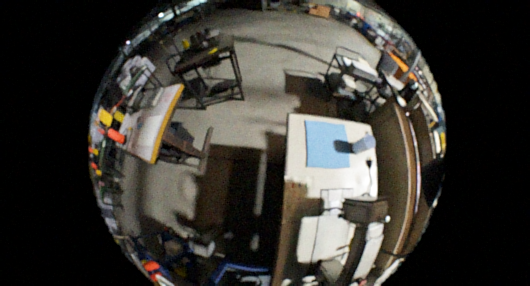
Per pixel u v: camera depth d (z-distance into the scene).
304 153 0.527
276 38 2.137
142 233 0.901
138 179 1.214
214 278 0.465
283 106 1.494
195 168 1.276
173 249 0.674
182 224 1.055
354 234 0.233
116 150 1.402
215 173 1.257
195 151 1.079
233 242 1.014
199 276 0.742
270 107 1.493
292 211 0.452
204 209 1.130
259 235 1.043
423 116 0.272
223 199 1.169
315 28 2.512
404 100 0.584
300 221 0.436
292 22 2.648
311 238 0.408
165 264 0.362
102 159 0.587
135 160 1.316
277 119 1.437
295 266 0.361
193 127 1.445
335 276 0.215
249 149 1.332
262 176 1.239
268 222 1.088
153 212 1.069
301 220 0.437
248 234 1.048
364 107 1.494
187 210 1.118
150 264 0.246
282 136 1.369
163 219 1.052
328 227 0.416
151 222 1.010
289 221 0.438
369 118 1.075
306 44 2.047
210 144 1.363
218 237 0.807
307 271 0.343
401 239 0.205
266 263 0.923
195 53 0.860
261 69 1.737
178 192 1.183
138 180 1.208
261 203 1.153
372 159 0.477
